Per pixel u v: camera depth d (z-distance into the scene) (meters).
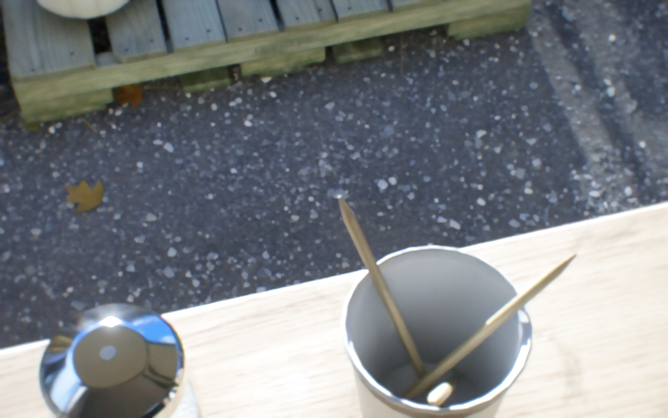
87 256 1.842
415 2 1.993
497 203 1.894
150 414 0.412
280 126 1.997
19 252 1.848
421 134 1.983
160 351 0.422
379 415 0.486
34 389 0.559
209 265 1.823
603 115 2.003
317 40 2.009
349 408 0.551
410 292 0.515
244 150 1.966
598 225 0.612
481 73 2.065
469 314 0.519
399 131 1.987
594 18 2.143
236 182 1.926
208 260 1.835
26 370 0.565
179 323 0.580
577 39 2.111
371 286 0.494
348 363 0.565
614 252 0.602
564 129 1.986
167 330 0.430
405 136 1.981
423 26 2.049
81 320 0.431
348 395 0.555
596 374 0.560
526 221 1.869
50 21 1.974
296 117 2.009
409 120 2.002
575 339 0.572
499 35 2.120
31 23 1.971
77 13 1.916
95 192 1.909
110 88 1.978
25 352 0.571
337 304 0.585
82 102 1.985
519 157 1.951
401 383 0.552
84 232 1.869
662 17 2.142
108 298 1.795
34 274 1.823
